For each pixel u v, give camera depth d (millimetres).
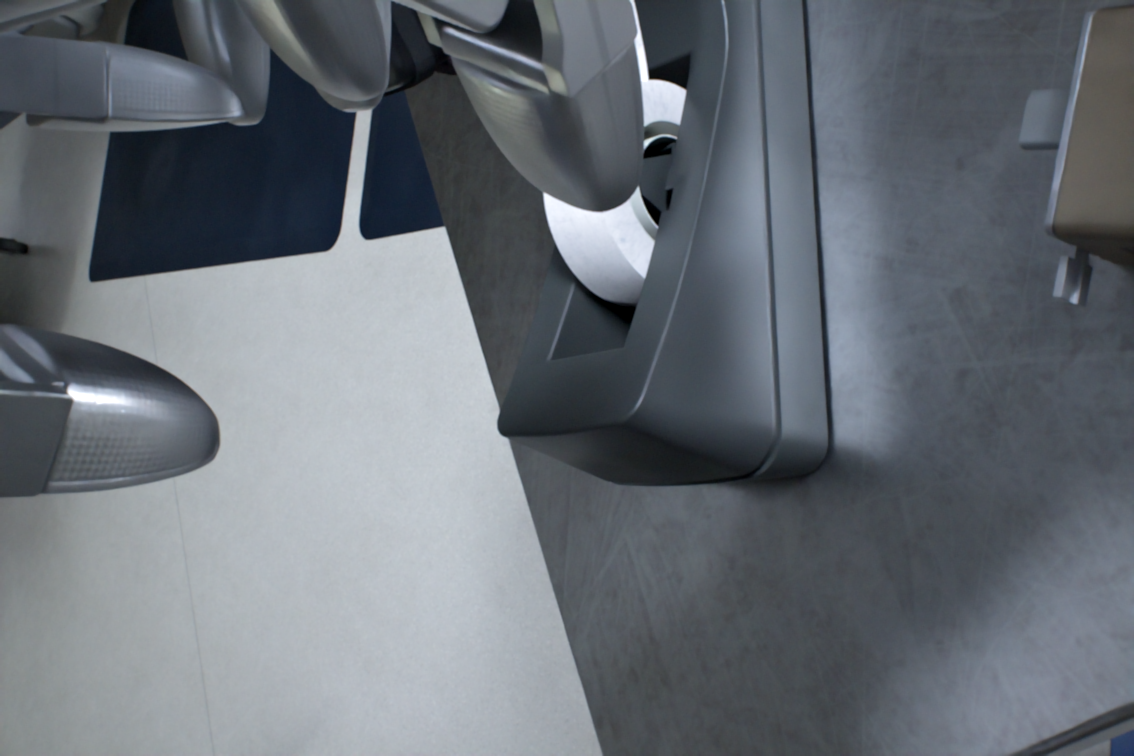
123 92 220
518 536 1709
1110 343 231
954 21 270
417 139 2079
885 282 274
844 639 267
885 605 261
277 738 2159
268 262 2500
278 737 2157
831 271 286
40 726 3150
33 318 3791
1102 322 233
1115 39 210
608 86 147
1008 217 252
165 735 2534
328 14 180
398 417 2009
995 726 237
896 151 277
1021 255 248
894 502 263
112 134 3416
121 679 2770
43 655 3219
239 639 2336
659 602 314
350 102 228
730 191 268
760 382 261
